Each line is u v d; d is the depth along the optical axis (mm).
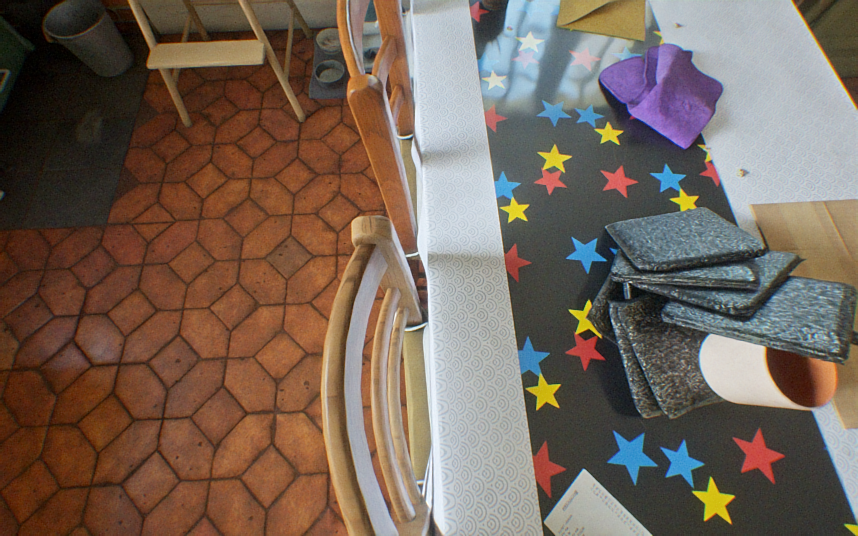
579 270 536
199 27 1698
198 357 1254
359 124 503
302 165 1530
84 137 1586
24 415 1188
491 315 513
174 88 1462
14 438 1164
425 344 793
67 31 1625
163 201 1470
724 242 442
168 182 1506
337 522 1081
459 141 620
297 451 1148
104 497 1105
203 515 1090
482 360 491
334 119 1615
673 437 457
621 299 507
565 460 448
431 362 538
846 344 331
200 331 1283
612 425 462
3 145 1572
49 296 1331
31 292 1337
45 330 1288
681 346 445
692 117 610
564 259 542
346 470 349
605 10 728
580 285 528
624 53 690
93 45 1566
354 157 1543
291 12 1615
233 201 1470
